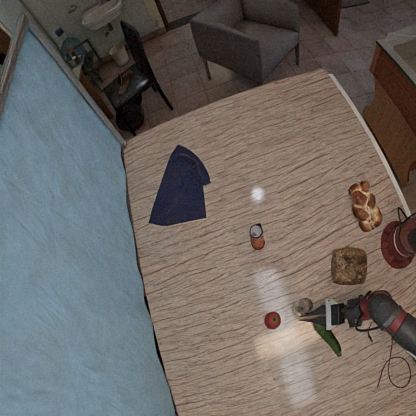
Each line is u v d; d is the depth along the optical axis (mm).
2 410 356
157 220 1282
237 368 994
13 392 379
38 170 663
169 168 1364
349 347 922
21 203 562
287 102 1364
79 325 641
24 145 613
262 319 1045
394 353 859
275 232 1154
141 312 1071
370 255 1028
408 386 806
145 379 866
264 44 1928
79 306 679
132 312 992
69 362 543
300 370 938
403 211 1048
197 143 1382
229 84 2459
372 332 916
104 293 858
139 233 1280
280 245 1131
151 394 847
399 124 1488
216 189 1275
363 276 954
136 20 2696
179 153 1382
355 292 994
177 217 1266
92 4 2285
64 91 929
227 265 1148
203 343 1056
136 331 962
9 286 444
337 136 1242
